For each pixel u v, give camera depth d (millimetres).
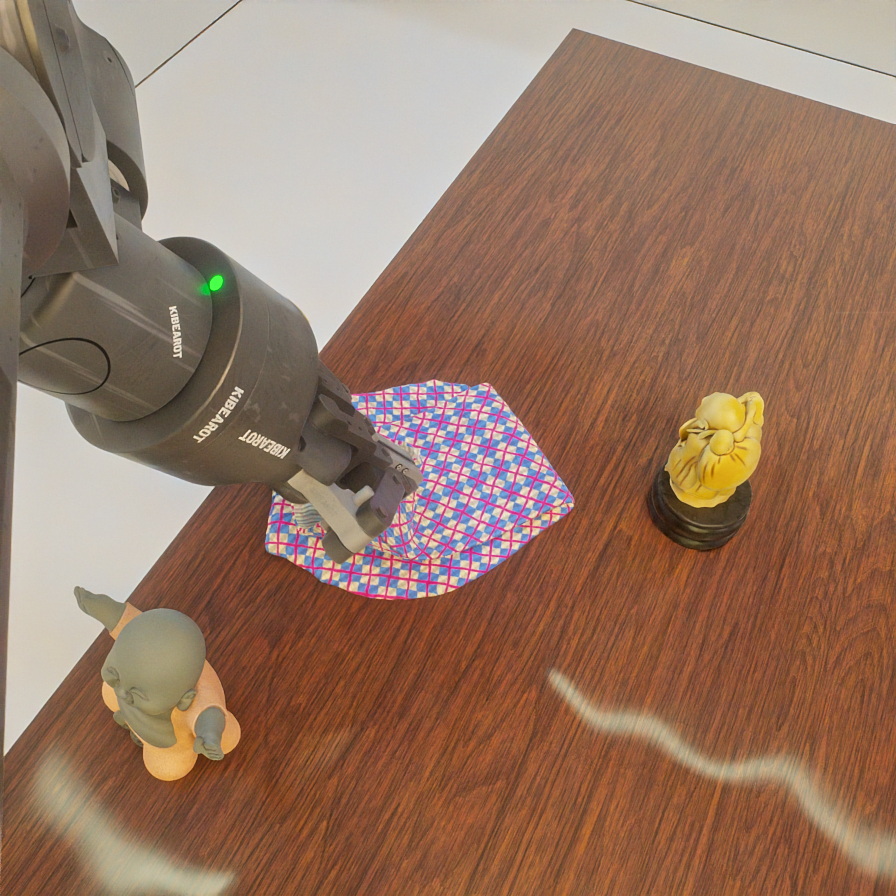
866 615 446
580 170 637
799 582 455
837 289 575
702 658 431
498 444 477
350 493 336
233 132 652
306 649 428
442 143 651
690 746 407
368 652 428
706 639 436
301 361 293
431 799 391
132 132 268
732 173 639
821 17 707
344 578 445
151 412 267
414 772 397
